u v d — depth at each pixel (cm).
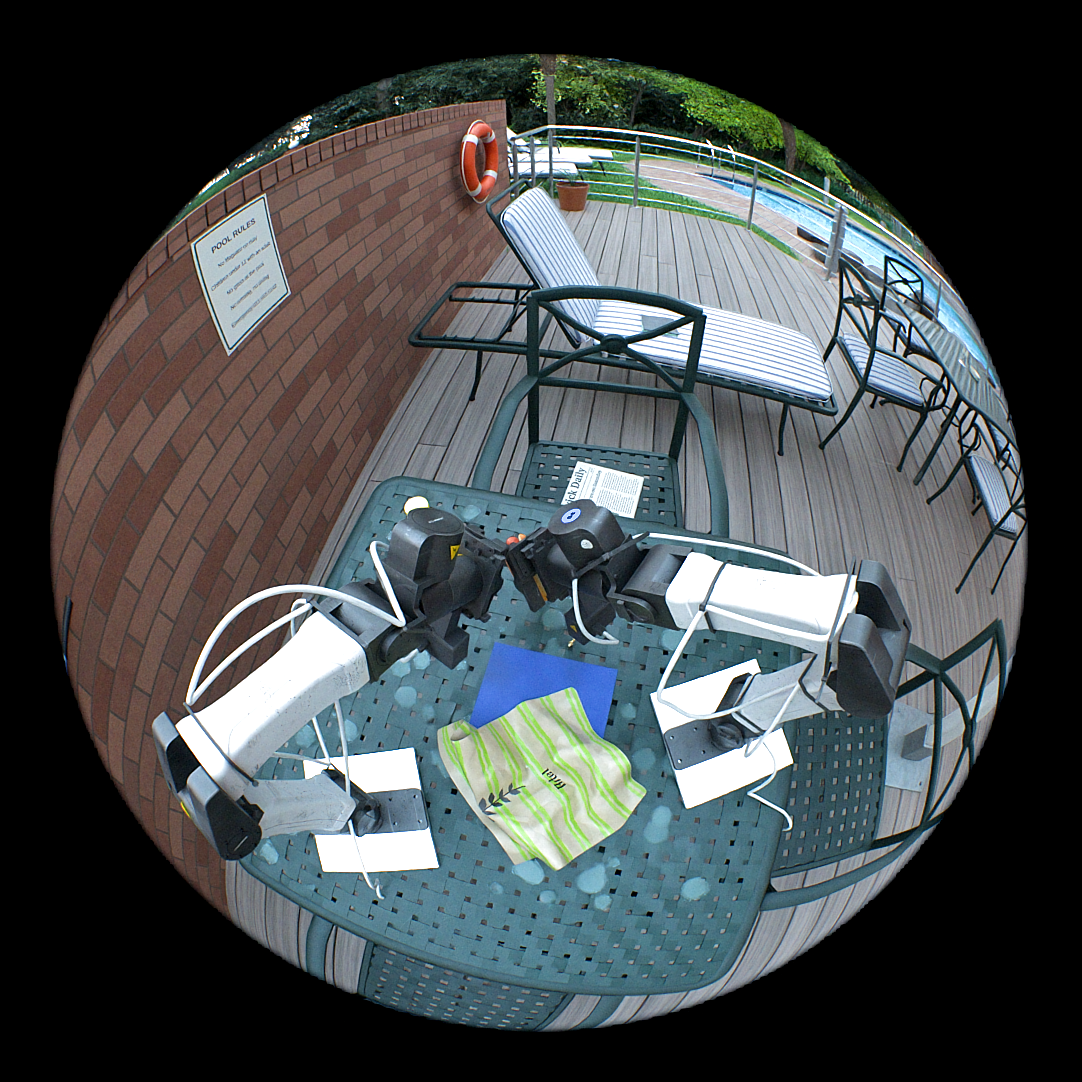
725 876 54.9
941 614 149.7
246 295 101.4
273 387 128.1
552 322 259.5
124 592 78.0
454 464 198.1
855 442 205.7
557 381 127.8
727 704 57.2
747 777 62.9
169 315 74.3
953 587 156.3
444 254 228.8
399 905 53.6
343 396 171.4
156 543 89.8
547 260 163.1
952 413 164.0
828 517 179.6
